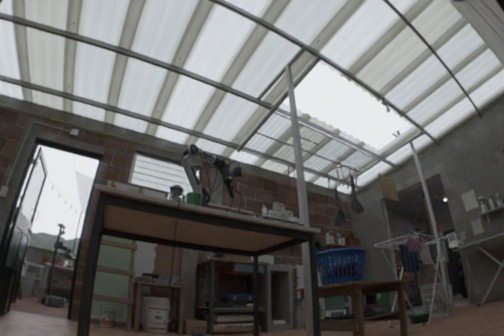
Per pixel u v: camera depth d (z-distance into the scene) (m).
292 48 2.637
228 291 3.335
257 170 4.432
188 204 1.141
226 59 2.743
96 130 3.196
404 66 2.786
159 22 2.283
